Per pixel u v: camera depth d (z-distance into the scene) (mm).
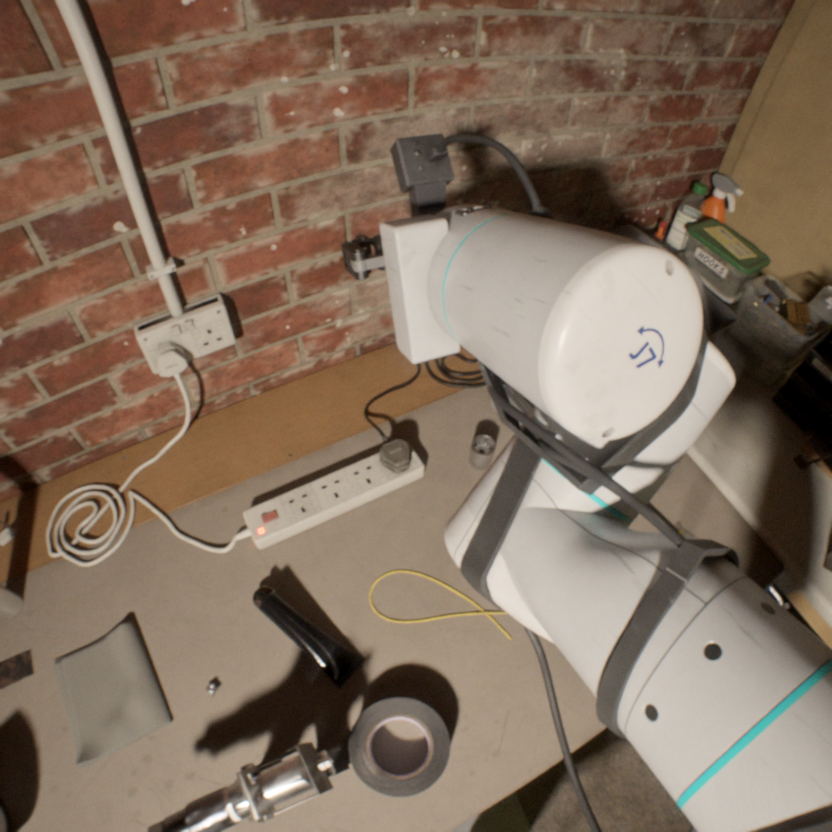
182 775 550
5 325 590
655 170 1051
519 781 566
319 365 996
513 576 291
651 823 1195
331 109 630
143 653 640
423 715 579
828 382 823
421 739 601
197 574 734
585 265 203
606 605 229
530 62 709
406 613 712
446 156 388
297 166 672
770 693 163
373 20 558
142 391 813
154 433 897
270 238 738
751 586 211
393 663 666
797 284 1091
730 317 968
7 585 690
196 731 588
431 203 401
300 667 657
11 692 592
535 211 295
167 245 655
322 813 535
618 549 246
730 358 1038
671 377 232
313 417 930
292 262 790
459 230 304
